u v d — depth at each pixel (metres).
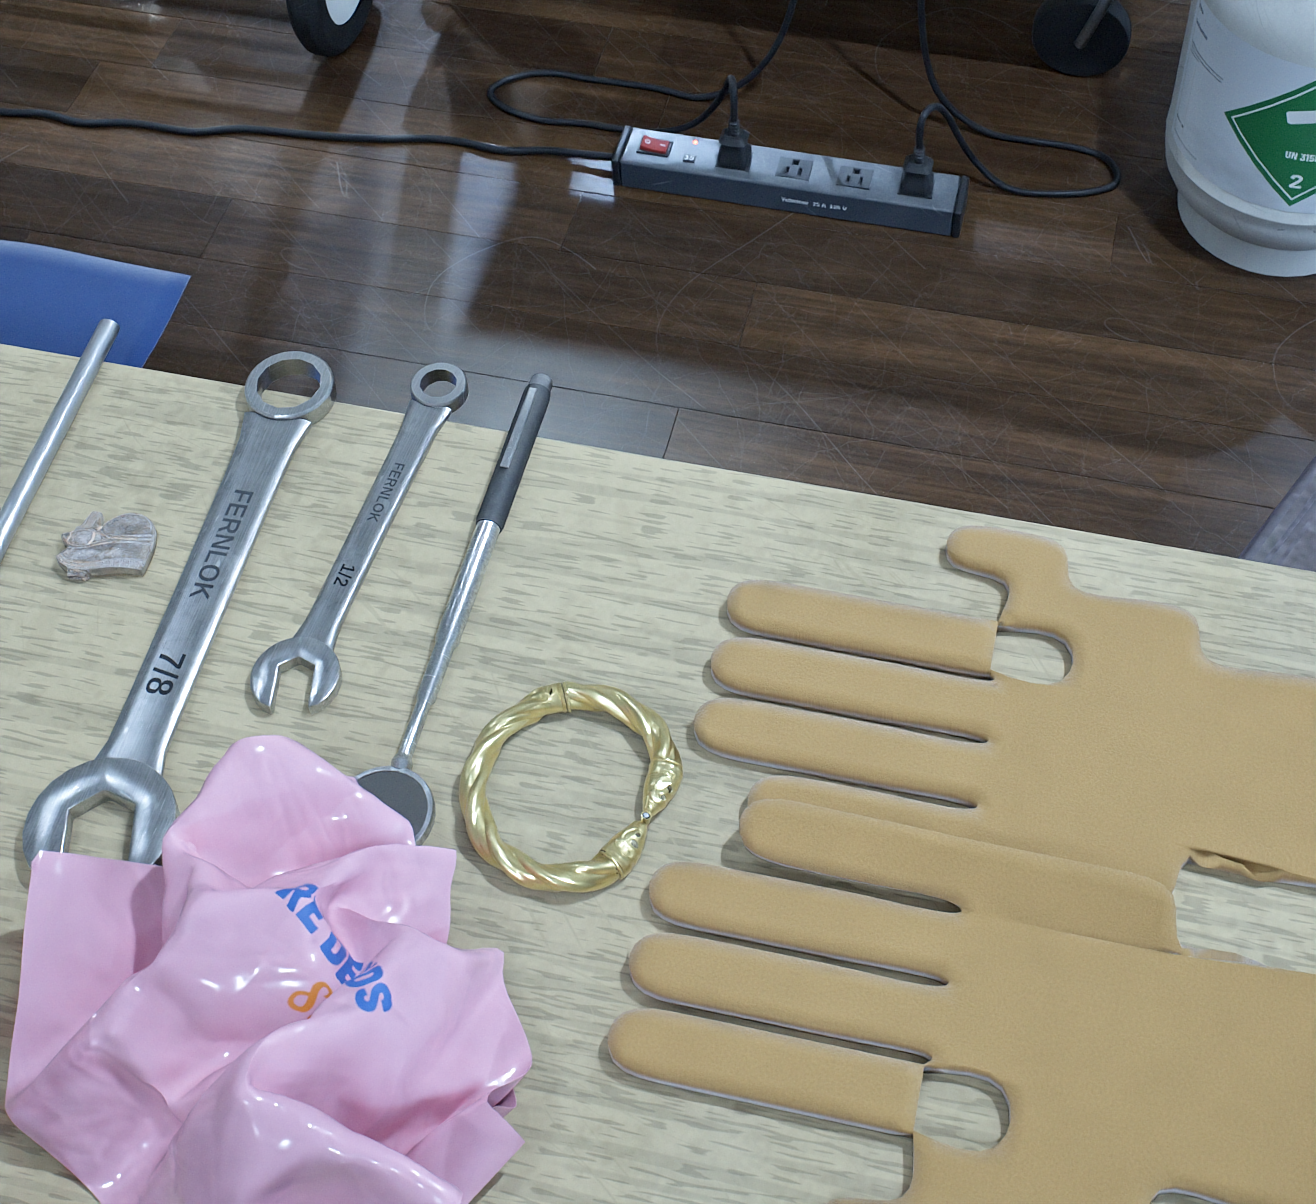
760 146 2.049
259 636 0.767
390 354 1.917
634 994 0.673
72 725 0.743
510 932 0.688
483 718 0.743
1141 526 1.777
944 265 1.986
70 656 0.762
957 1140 0.641
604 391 1.884
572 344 1.923
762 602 0.766
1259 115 1.814
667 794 0.713
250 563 0.790
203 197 2.059
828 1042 0.662
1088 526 1.777
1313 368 1.894
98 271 1.990
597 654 0.761
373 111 2.141
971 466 1.822
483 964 0.657
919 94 2.149
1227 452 1.830
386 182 2.070
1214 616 0.769
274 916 0.639
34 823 0.708
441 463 0.821
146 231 2.028
